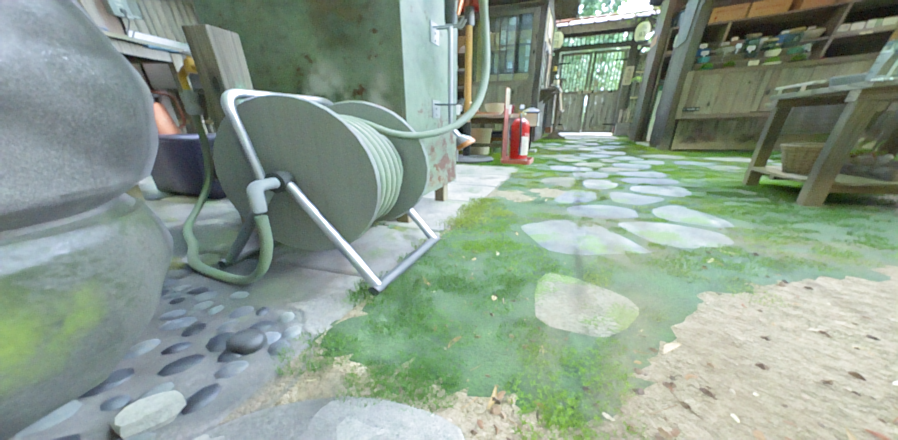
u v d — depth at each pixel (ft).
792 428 1.131
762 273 2.139
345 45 2.634
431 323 1.566
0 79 0.910
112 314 1.223
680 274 2.101
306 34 2.710
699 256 2.380
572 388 1.213
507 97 7.186
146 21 6.948
